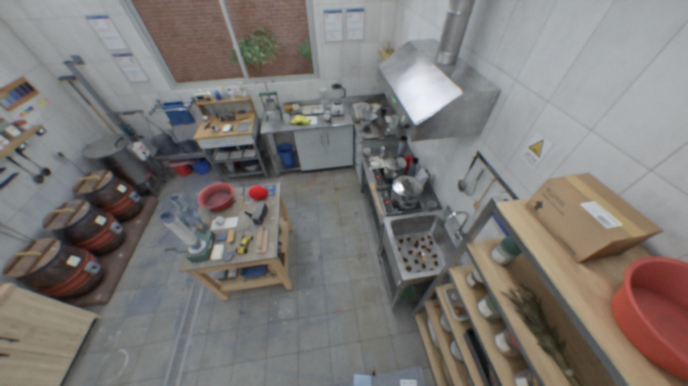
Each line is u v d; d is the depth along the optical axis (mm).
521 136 1275
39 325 1891
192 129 3513
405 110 1583
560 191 810
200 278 2066
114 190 2807
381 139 2912
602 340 647
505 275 1113
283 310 2424
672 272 682
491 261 1160
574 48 969
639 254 814
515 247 1068
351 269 2706
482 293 1355
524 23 1175
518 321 982
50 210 2566
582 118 972
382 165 2788
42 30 2460
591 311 696
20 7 2314
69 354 2070
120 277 2675
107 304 2493
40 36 2493
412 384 1302
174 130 3482
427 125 1471
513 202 976
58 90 2800
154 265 2778
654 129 767
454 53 1579
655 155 773
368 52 3091
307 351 2184
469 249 1217
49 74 2725
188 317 2395
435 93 1481
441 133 1536
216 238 2044
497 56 1370
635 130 814
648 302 706
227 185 2347
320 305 2451
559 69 1037
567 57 999
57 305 2028
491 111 1466
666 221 767
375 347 2197
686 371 547
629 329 632
